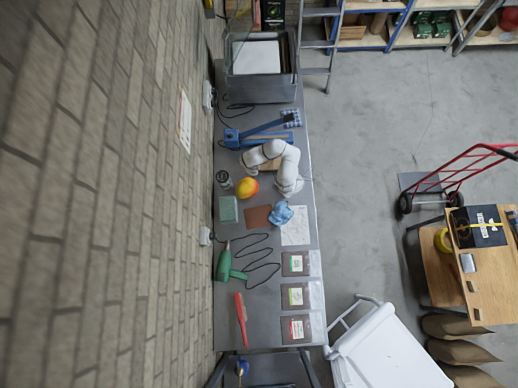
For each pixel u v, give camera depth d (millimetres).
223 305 1535
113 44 627
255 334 1493
